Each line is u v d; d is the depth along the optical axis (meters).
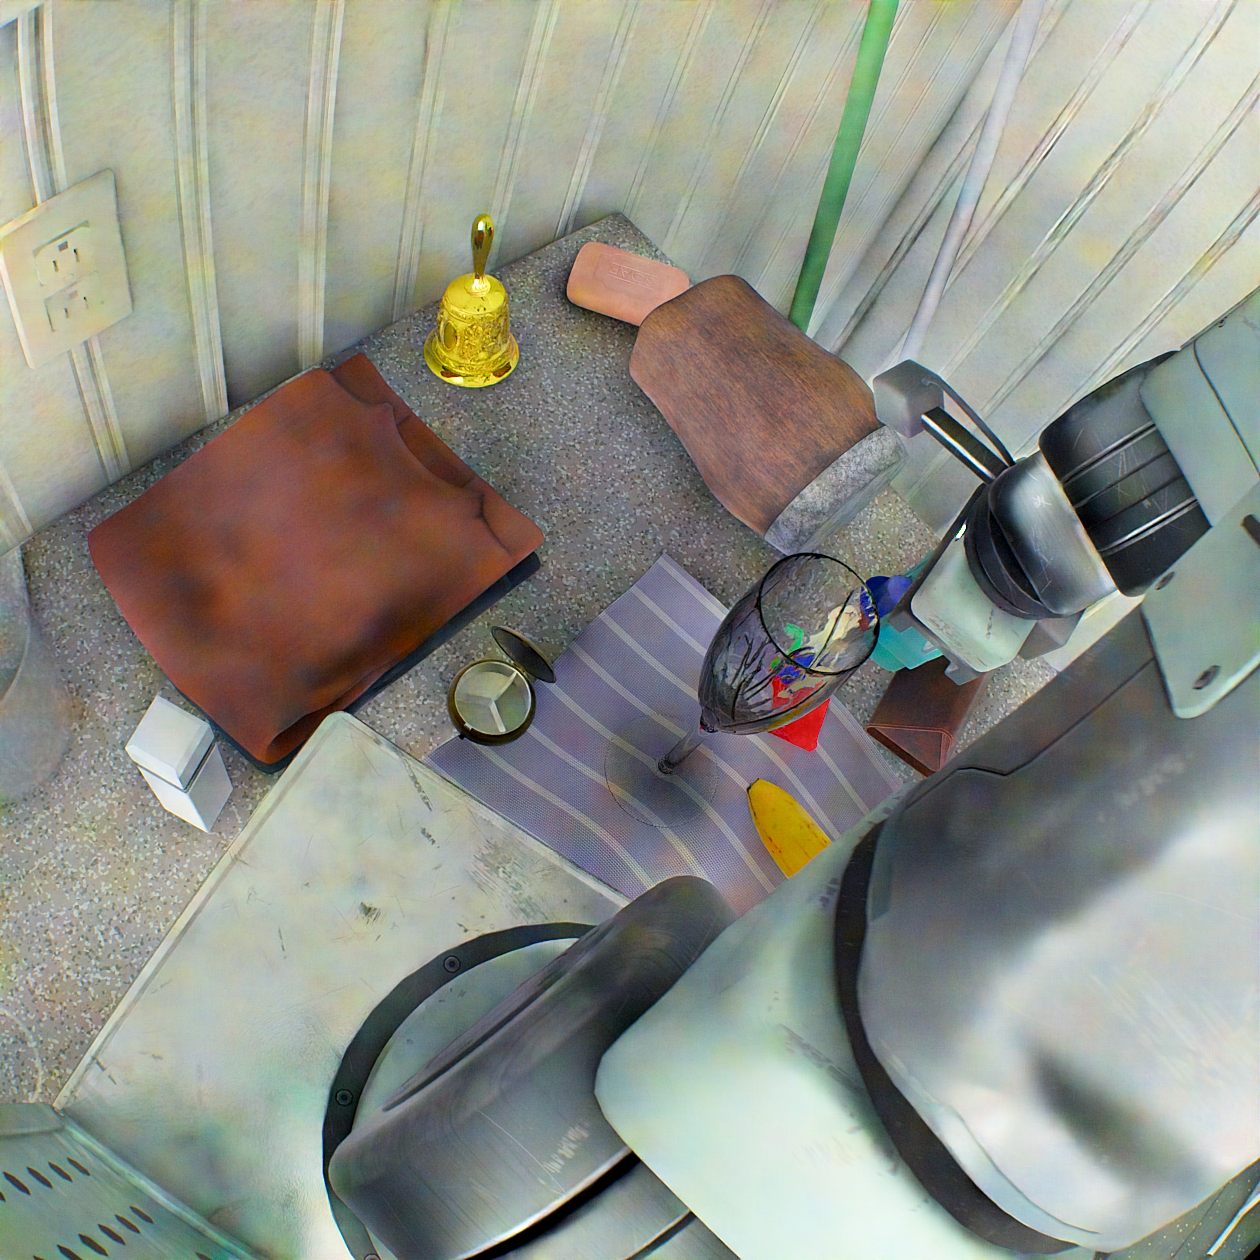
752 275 1.240
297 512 0.640
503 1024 0.205
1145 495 0.339
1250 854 0.106
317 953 0.363
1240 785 0.106
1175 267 1.108
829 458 0.665
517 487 0.740
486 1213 0.178
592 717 0.684
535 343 0.794
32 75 0.358
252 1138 0.330
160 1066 0.332
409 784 0.396
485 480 0.736
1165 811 0.112
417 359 0.763
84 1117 0.316
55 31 0.346
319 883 0.374
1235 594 0.127
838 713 0.727
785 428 0.666
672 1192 0.178
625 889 0.645
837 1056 0.142
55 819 0.576
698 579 0.745
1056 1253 0.137
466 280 0.707
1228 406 0.282
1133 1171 0.116
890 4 0.751
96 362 0.565
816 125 0.994
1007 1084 0.120
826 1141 0.138
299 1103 0.340
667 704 0.701
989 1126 0.122
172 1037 0.338
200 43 0.423
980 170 1.093
